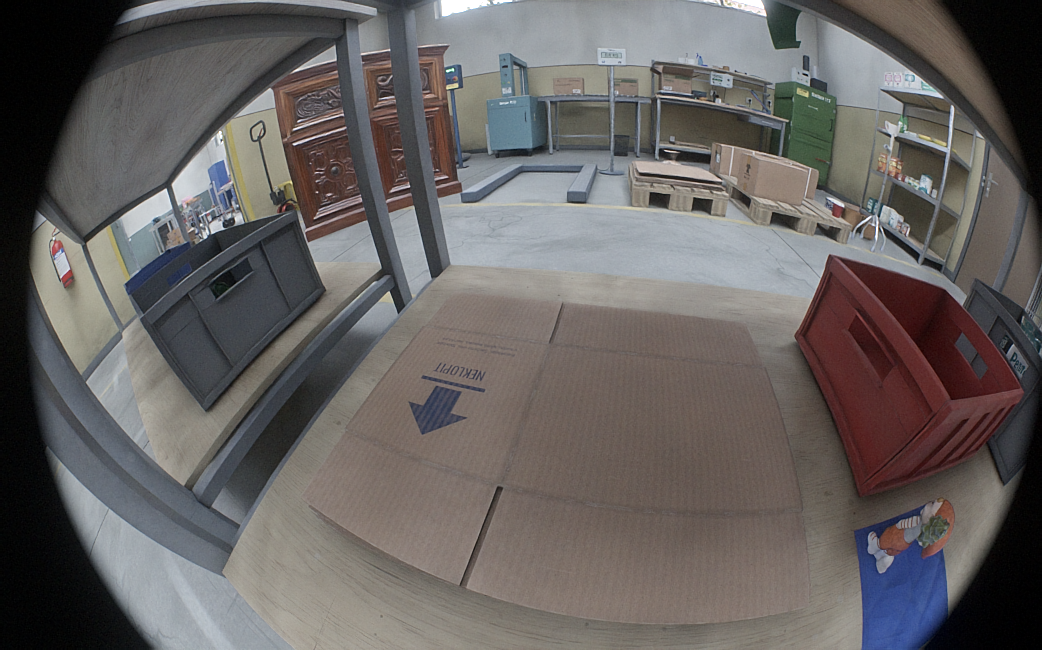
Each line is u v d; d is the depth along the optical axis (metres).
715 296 0.531
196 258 0.563
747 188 1.597
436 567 0.183
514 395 0.336
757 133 3.410
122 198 0.407
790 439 0.273
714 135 3.676
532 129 3.586
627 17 2.928
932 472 0.125
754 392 0.304
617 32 3.119
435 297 0.579
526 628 0.162
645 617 0.142
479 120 4.420
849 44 1.436
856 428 0.222
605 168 2.845
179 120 0.324
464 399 0.333
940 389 0.100
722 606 0.133
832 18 0.169
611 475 0.250
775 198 1.486
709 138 3.730
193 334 0.300
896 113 1.203
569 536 0.206
